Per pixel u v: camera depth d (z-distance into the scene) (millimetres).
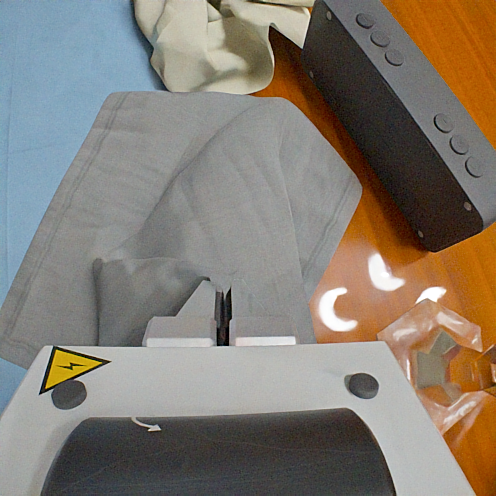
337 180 226
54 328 181
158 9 214
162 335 86
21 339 177
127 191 206
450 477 54
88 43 227
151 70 230
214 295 118
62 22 228
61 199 198
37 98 212
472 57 283
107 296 156
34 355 176
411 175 205
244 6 213
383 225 230
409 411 67
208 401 65
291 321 98
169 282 138
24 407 57
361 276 219
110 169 207
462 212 183
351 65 201
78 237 195
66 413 58
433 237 215
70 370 66
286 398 68
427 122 181
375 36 188
